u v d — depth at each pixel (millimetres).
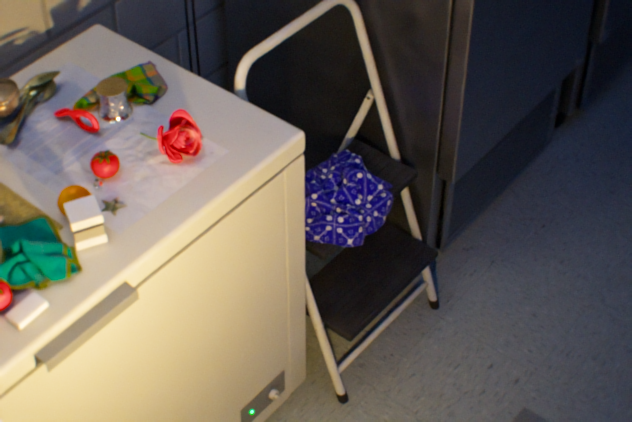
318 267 3113
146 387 2170
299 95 2925
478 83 2563
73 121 2238
